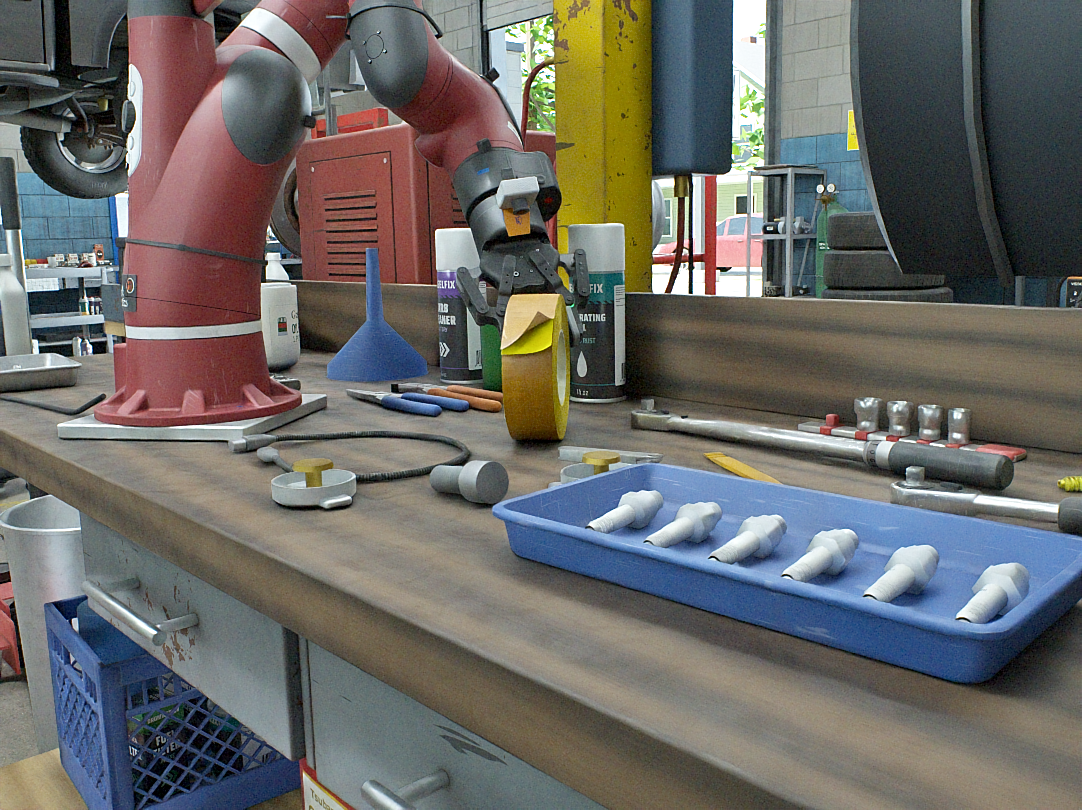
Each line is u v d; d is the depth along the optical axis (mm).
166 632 806
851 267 5449
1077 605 502
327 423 1049
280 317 1447
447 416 1074
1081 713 392
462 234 1275
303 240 2167
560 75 1413
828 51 7213
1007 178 1289
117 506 814
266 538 648
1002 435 874
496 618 503
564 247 1451
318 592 574
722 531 630
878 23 1336
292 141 1030
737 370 1078
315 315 1735
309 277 2168
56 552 1984
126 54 5557
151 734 1476
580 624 493
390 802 541
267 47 1194
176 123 980
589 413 1072
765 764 360
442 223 1894
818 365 1003
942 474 740
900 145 1367
